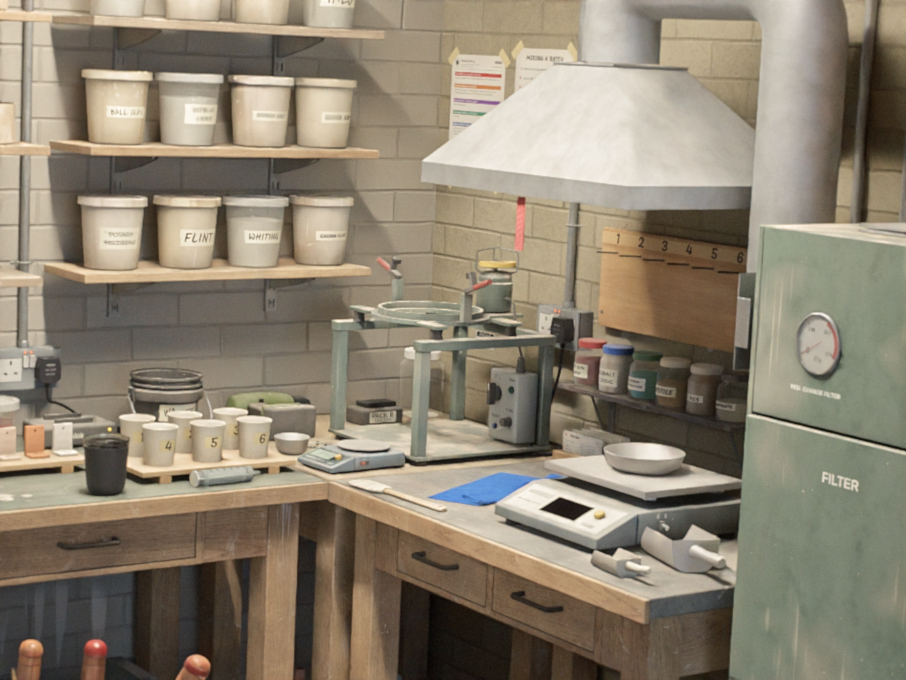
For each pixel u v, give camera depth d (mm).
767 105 3475
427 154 4845
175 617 4507
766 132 3479
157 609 4478
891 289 3022
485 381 4739
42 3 4243
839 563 3113
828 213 3486
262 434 4083
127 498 3802
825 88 3441
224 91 4513
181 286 4521
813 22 3422
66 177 4328
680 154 3578
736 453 3986
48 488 3854
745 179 3613
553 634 3542
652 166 3516
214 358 4594
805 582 3174
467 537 3655
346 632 4171
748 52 3973
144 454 3982
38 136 4279
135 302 4462
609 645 3416
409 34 4768
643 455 3804
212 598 4565
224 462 4042
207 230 4323
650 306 4214
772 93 3462
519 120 3790
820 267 3140
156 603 4474
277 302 4667
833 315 3121
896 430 3025
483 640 4788
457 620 4873
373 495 3931
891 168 3680
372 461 4147
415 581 3892
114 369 4456
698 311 4093
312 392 4755
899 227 3155
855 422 3092
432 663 4968
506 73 4623
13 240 4280
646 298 4223
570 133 3651
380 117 4755
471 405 4789
